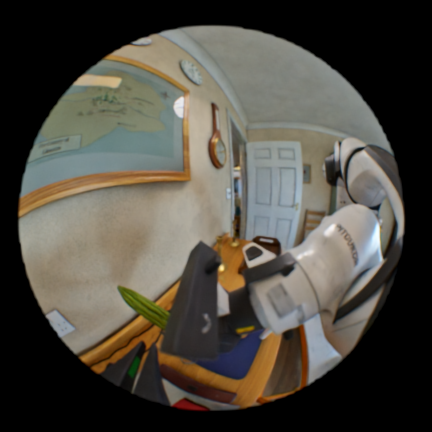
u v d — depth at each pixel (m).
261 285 0.083
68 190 0.096
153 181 0.298
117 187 0.218
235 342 0.074
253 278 0.086
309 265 0.067
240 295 0.099
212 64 0.321
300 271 0.069
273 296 0.069
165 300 0.341
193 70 0.278
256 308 0.078
